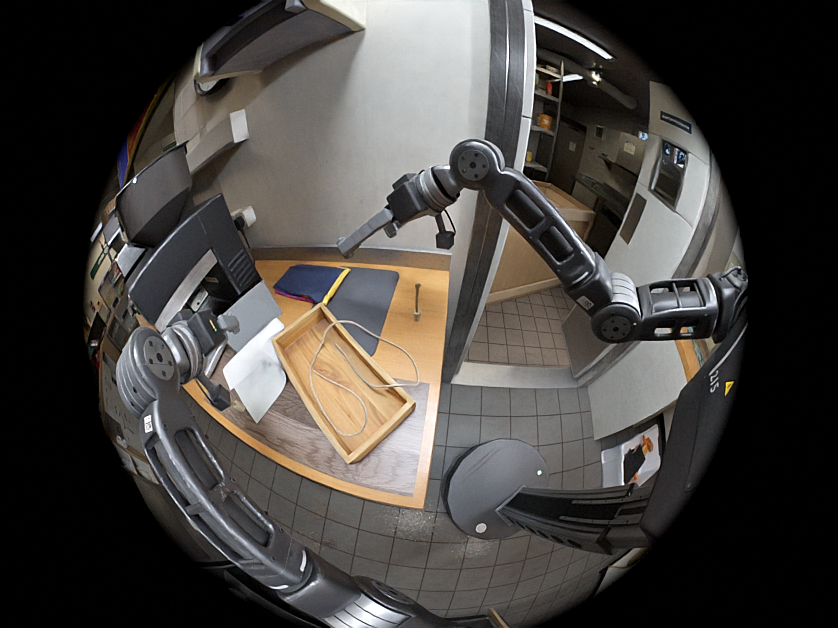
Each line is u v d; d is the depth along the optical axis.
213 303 0.505
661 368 0.485
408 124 0.336
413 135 0.355
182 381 0.112
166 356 0.077
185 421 0.071
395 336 0.463
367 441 0.274
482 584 0.361
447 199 0.260
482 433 1.049
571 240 0.203
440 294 0.546
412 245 0.579
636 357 0.710
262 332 0.443
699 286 0.080
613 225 1.558
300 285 0.542
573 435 0.946
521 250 1.311
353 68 0.229
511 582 0.321
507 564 0.444
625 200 1.690
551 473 0.815
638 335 0.189
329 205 0.510
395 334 0.467
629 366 0.758
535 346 1.418
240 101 0.226
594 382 1.081
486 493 0.643
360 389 0.370
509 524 0.514
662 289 0.480
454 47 0.180
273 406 0.341
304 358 0.407
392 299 0.535
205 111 0.190
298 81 0.234
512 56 0.162
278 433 0.306
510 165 0.357
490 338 1.479
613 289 0.211
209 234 0.317
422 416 0.349
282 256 0.652
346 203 0.502
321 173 0.437
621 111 0.939
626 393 0.727
